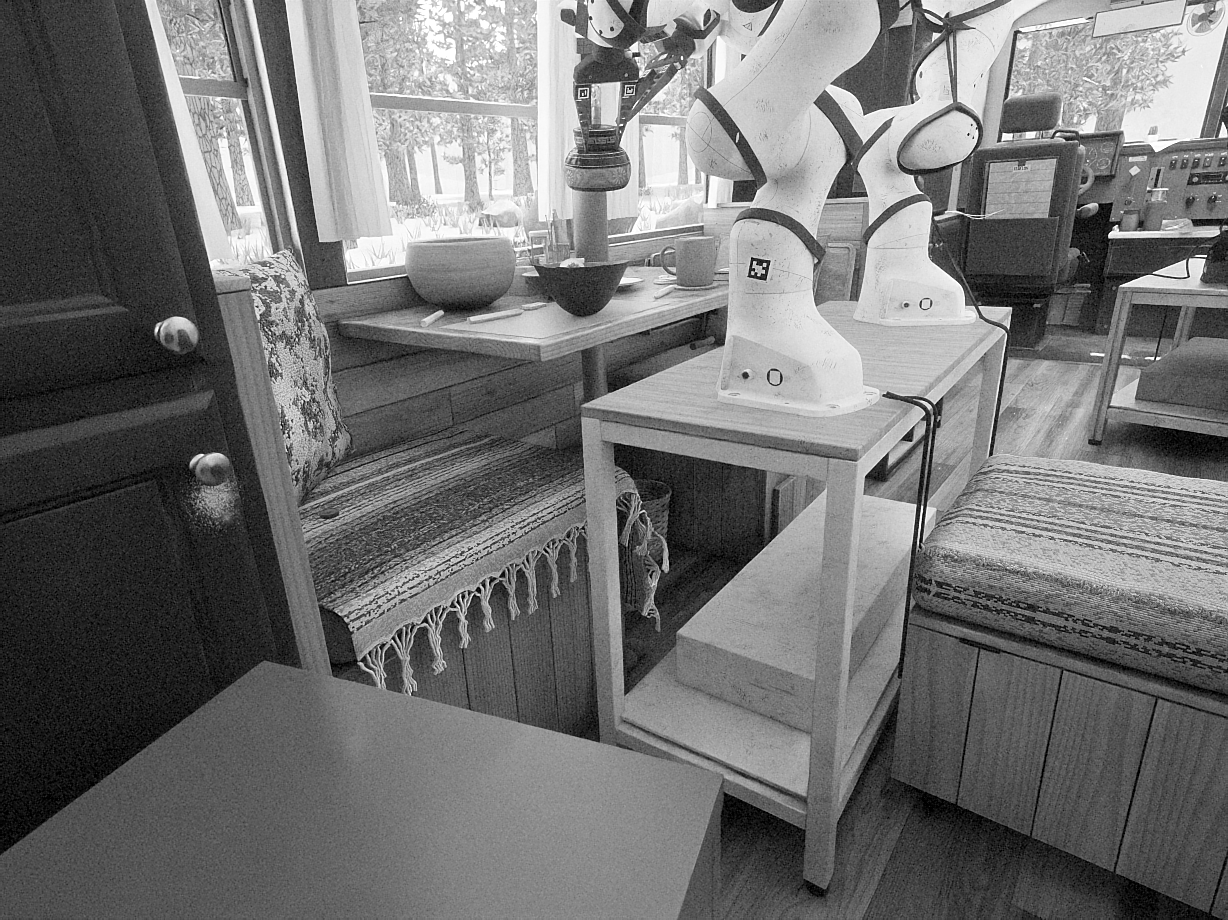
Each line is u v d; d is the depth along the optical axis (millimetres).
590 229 1696
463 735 526
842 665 907
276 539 787
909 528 1549
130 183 581
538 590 1179
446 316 1375
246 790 489
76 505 599
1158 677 910
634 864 421
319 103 1257
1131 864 985
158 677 675
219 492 678
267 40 1211
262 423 751
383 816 462
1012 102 3551
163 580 662
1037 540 1009
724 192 2320
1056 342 4183
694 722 1172
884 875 1078
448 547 1018
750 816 1184
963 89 1333
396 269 1506
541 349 1096
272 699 576
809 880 1046
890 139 1366
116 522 624
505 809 462
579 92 1257
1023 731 1014
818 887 1042
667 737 1147
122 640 645
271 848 445
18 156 533
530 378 1855
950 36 1368
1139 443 2650
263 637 741
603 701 1184
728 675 1193
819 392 928
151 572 653
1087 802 993
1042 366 3710
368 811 466
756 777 1065
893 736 1336
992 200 3731
